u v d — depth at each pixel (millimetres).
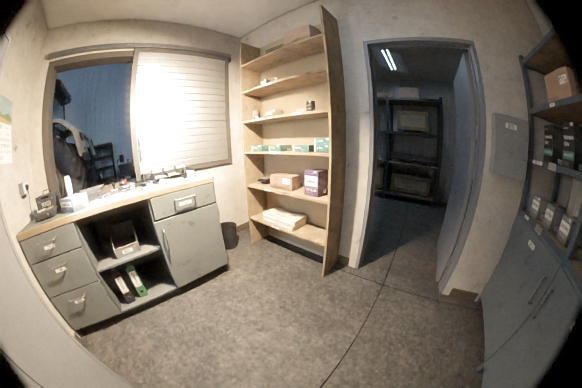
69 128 1849
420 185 3008
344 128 1355
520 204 502
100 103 4439
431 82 2582
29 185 464
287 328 1052
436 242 1794
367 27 951
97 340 587
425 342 697
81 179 2283
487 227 744
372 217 2723
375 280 1421
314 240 1542
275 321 1115
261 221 1958
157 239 1173
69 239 591
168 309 1123
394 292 1232
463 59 659
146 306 1090
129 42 925
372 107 1188
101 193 1075
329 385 610
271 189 1749
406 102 2903
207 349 846
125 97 5246
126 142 5834
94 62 775
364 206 1445
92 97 4054
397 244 1920
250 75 1705
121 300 973
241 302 1293
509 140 481
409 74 2579
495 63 395
